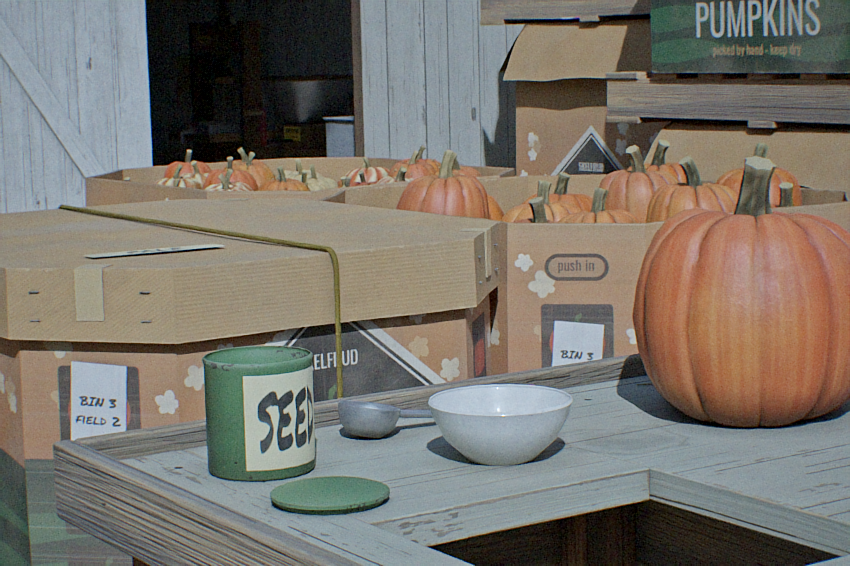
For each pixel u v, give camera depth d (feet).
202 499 4.639
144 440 5.470
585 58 19.075
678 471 5.101
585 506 5.041
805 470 5.074
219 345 10.225
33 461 10.338
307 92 29.496
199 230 11.864
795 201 13.836
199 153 33.418
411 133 25.076
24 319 10.155
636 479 5.135
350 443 5.565
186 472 5.243
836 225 5.714
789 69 14.620
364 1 24.439
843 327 5.522
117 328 10.048
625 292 11.969
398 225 11.992
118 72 22.237
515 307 12.134
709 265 5.523
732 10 15.087
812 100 14.521
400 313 10.790
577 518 6.063
